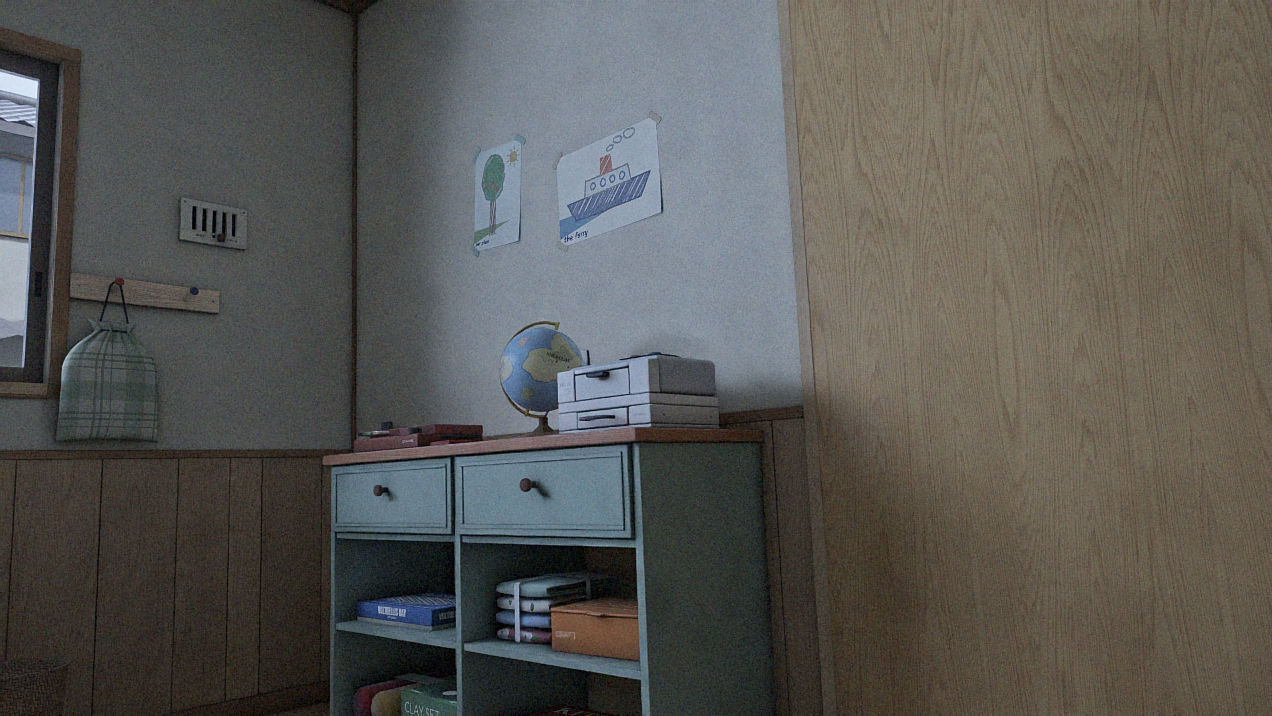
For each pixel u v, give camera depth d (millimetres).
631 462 1669
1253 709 1293
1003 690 1533
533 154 2568
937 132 1690
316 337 3065
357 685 2380
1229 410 1340
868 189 1781
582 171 2417
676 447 1736
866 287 1768
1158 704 1374
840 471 1777
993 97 1621
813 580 1839
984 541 1573
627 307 2266
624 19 2351
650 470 1671
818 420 1820
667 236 2191
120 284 2536
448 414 2756
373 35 3243
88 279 2542
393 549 2510
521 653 1845
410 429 2256
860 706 1710
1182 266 1396
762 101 2023
